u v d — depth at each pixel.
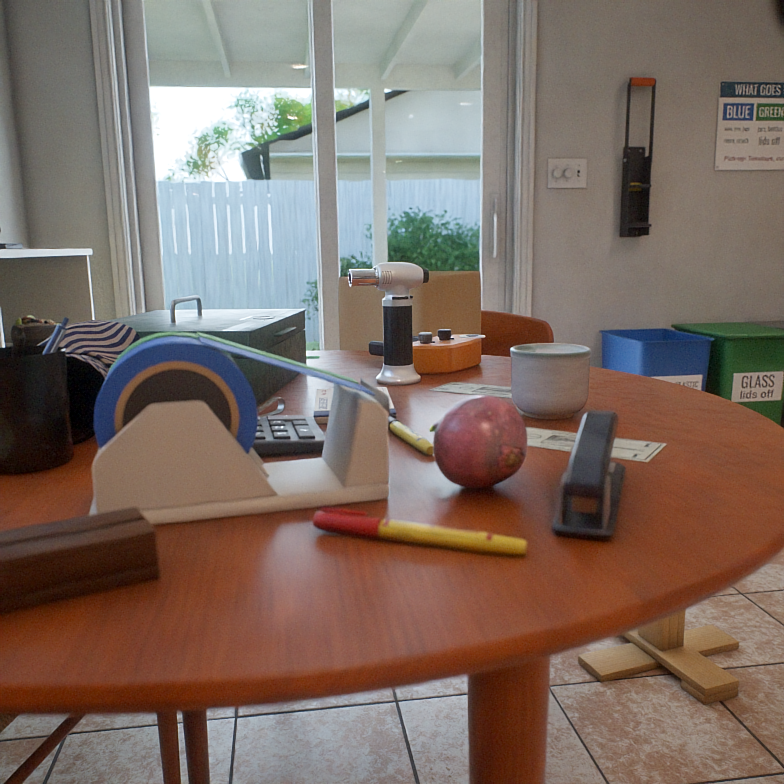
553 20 2.873
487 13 2.884
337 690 0.340
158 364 0.507
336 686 0.339
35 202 2.737
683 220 3.095
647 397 0.913
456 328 1.563
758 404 2.837
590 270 3.079
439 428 0.568
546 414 0.800
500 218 3.040
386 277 1.001
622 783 1.334
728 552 0.457
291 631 0.372
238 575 0.437
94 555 0.413
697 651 1.722
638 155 3.014
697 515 0.519
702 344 2.750
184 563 0.455
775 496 0.555
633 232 3.071
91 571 0.414
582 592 0.408
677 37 2.951
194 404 0.510
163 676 0.335
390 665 0.345
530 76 2.889
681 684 1.613
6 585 0.393
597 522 0.489
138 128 2.836
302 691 0.336
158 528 0.512
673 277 3.135
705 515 0.519
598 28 2.902
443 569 0.440
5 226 2.526
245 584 0.425
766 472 0.612
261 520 0.524
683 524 0.503
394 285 1.007
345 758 1.412
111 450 0.500
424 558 0.456
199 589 0.420
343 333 1.502
